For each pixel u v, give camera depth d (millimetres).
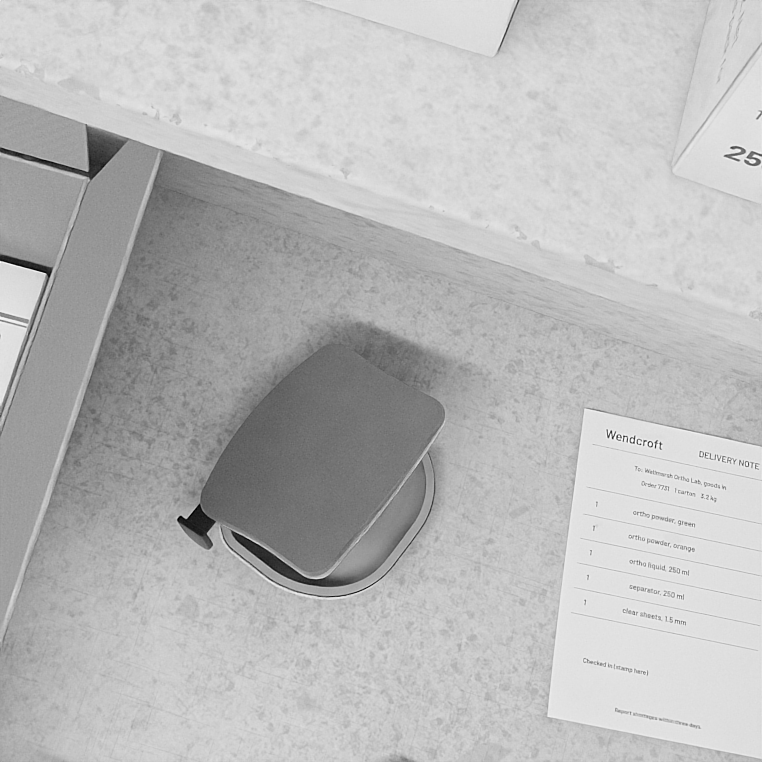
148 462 829
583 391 890
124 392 841
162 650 794
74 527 810
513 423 875
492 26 402
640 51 427
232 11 409
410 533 813
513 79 416
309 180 404
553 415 881
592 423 881
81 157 693
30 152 699
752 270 408
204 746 781
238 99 399
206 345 859
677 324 859
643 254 404
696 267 405
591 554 854
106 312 554
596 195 408
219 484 770
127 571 806
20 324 797
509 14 396
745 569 866
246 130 397
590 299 862
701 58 420
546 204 404
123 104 395
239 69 403
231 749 782
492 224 400
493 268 860
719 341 864
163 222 882
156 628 798
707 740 824
